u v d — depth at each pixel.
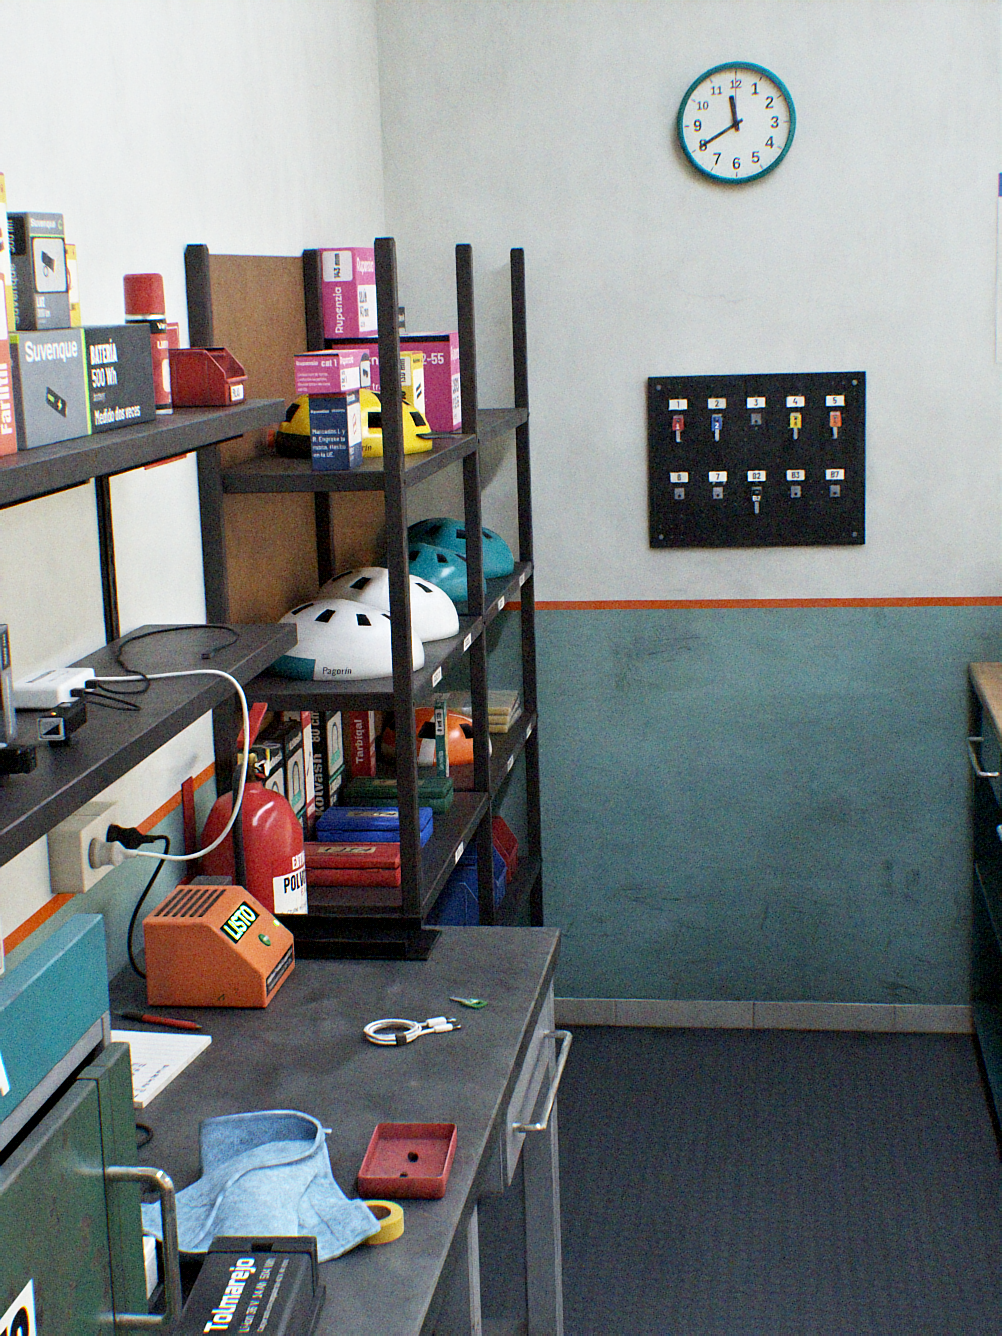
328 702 3.343
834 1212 4.046
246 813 3.136
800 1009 5.008
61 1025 1.241
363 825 3.728
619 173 4.695
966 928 4.920
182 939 2.680
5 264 2.144
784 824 4.933
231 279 3.462
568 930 5.061
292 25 3.915
